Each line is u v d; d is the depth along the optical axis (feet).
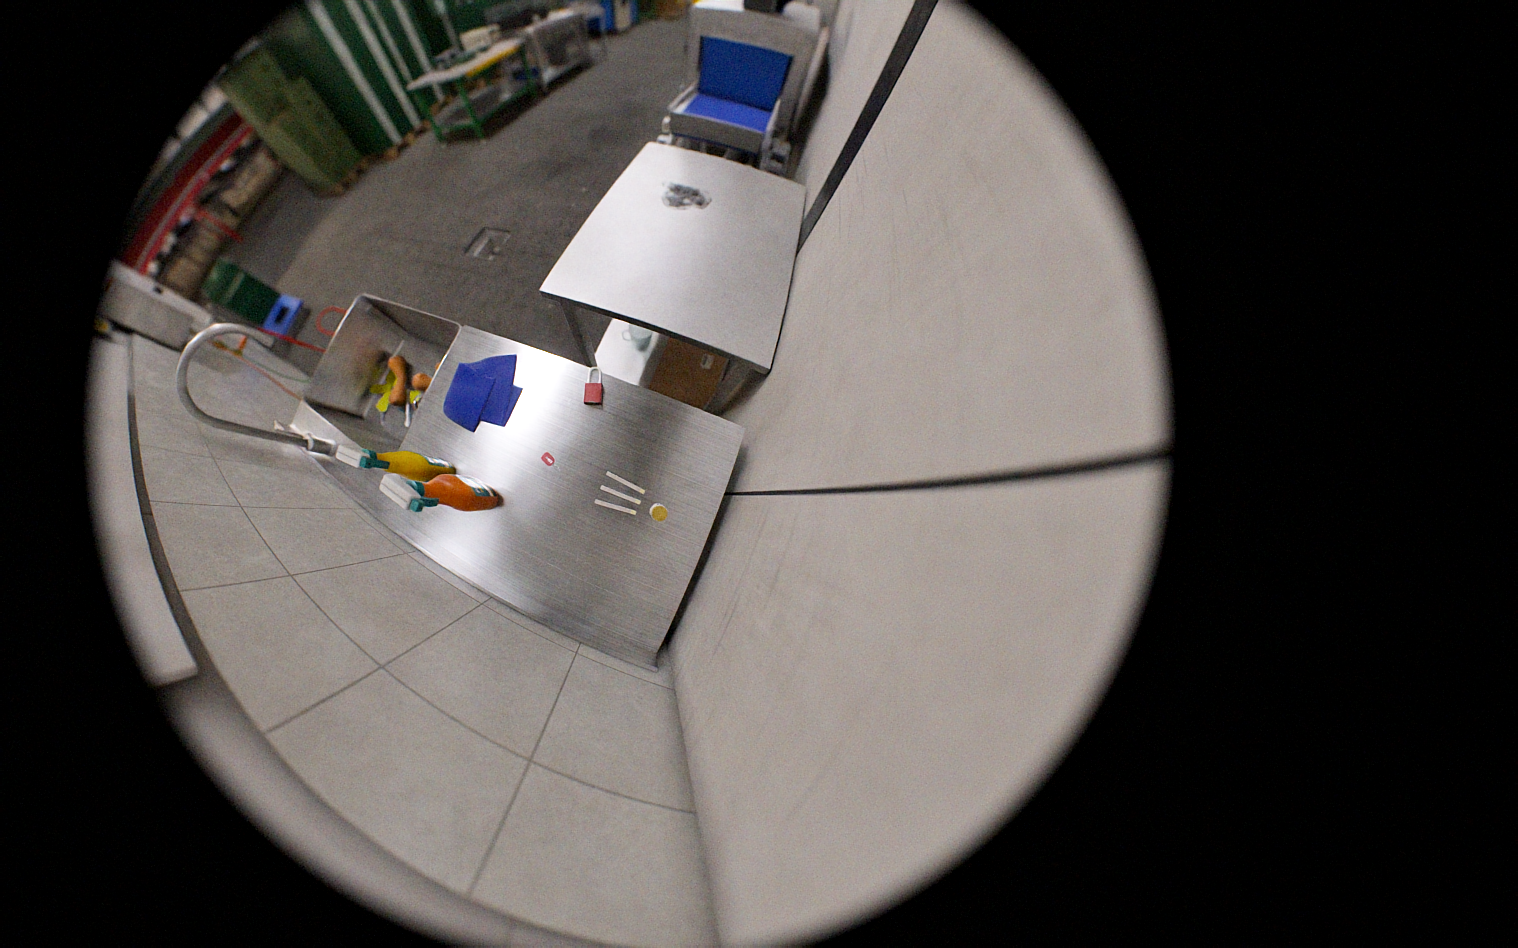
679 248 2.593
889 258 0.922
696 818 0.576
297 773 0.262
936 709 0.267
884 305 0.914
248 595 0.576
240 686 0.314
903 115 0.807
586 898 0.261
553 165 6.947
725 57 2.734
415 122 7.730
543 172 6.882
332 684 0.549
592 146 7.121
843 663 0.536
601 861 0.377
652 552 1.898
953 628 0.325
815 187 2.463
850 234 1.367
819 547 0.877
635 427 2.088
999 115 0.280
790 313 2.260
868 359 0.956
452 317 5.819
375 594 1.096
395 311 2.696
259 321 5.696
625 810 0.573
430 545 1.854
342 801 0.259
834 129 2.093
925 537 0.484
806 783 0.392
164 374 1.024
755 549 1.366
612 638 1.745
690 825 0.545
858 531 0.722
